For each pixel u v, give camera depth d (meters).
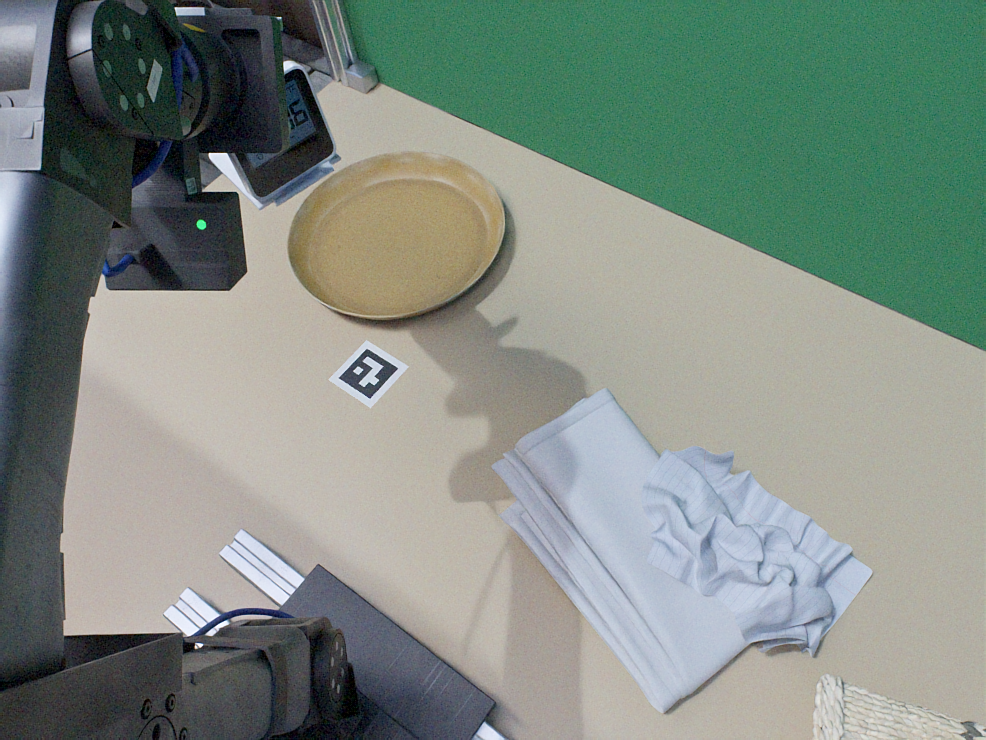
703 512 0.688
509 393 0.827
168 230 0.428
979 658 0.653
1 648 0.238
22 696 0.225
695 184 0.884
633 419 0.798
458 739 0.623
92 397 0.874
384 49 1.054
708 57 0.758
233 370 0.875
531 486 0.714
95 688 0.260
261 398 0.852
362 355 0.870
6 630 0.241
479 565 0.733
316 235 0.962
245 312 0.917
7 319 0.261
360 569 0.742
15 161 0.271
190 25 0.444
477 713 0.632
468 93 1.012
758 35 0.711
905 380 0.793
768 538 0.671
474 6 0.898
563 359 0.843
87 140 0.297
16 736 0.222
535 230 0.942
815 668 0.661
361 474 0.794
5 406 0.254
